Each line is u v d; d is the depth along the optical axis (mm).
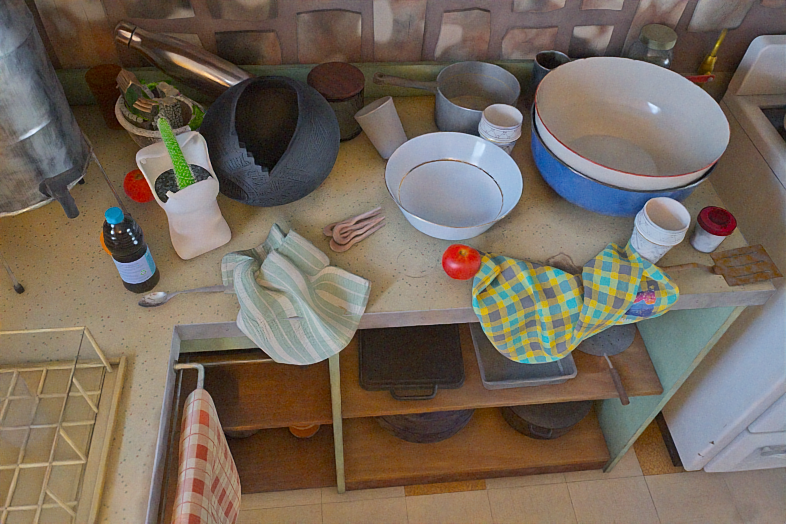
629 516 1721
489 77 1359
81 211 1142
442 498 1732
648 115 1267
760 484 1793
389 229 1144
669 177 1023
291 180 1039
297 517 1684
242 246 1104
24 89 827
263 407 1386
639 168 1220
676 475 1800
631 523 1710
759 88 1415
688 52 1408
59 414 889
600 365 1472
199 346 1057
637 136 1269
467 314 1052
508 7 1281
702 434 1628
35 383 918
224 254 1091
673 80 1215
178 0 1193
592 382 1442
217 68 1231
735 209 1450
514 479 1774
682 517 1725
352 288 1039
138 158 973
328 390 1419
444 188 1203
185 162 973
